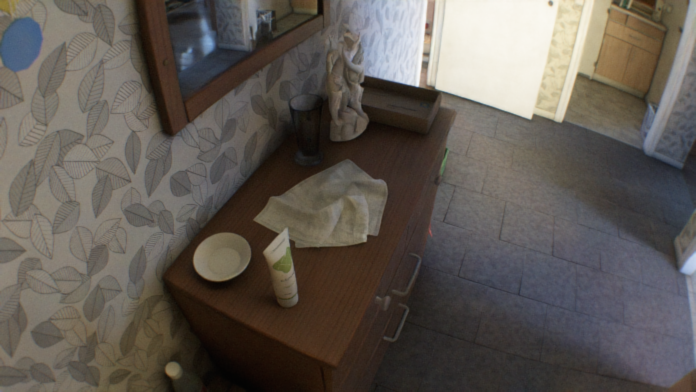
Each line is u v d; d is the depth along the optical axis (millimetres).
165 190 605
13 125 301
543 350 1386
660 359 1253
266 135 871
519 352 1390
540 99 2706
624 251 1765
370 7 1211
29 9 269
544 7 2150
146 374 637
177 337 724
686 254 1576
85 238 454
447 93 2951
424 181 848
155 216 596
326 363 545
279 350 595
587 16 2132
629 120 2886
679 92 2057
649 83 3106
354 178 849
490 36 2486
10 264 326
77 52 362
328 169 868
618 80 3290
